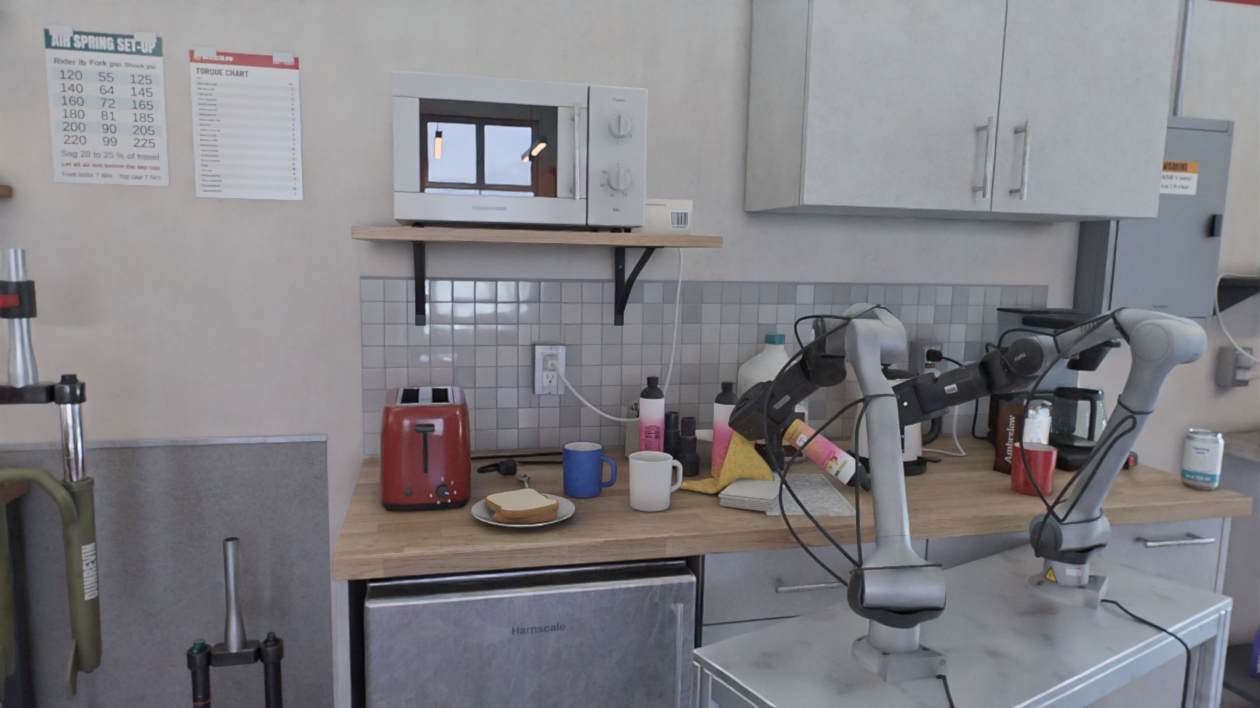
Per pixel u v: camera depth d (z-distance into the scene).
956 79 1.688
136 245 1.657
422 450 1.431
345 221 1.745
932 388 1.480
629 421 1.808
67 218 1.622
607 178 1.481
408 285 1.791
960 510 1.517
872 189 1.676
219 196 1.680
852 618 1.201
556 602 1.315
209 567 1.771
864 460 1.777
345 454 1.809
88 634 1.343
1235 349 2.309
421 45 1.735
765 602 1.456
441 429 1.436
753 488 1.529
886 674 1.020
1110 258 2.099
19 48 1.565
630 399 1.947
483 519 1.365
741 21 1.892
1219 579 1.704
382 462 1.443
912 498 1.587
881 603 1.042
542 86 1.436
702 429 2.001
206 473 1.744
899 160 1.682
